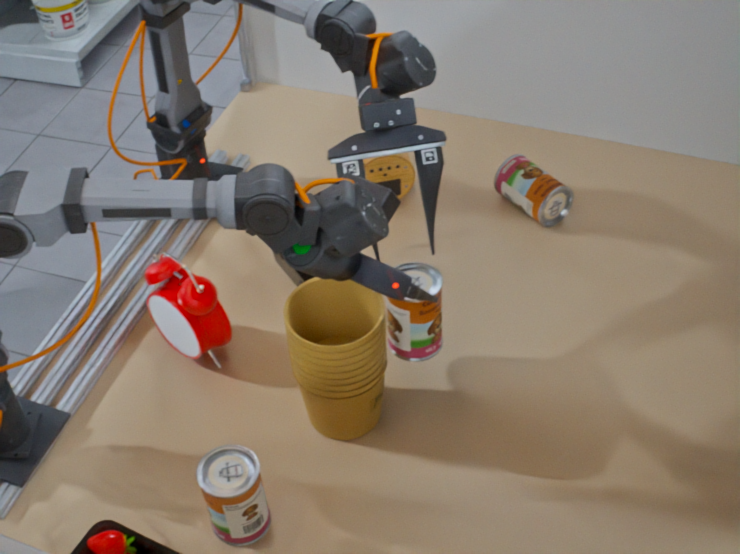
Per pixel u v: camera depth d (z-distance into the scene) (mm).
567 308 1448
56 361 1411
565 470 1238
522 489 1221
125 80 3604
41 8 3454
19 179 1025
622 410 1304
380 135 1284
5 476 1229
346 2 1271
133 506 1223
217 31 3833
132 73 3637
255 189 1007
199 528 1197
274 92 1902
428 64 1256
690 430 1272
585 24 1611
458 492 1222
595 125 1733
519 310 1449
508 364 1374
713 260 1508
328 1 1271
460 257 1538
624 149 1724
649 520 1175
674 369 1351
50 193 999
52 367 1402
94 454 1285
